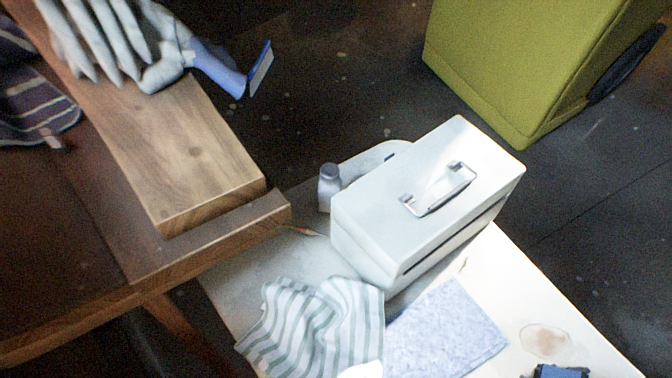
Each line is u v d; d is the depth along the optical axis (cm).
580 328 72.4
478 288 74.7
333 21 213.0
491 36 170.5
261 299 72.5
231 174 57.7
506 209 173.8
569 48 151.3
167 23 62.9
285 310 65.6
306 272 74.9
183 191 56.3
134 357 134.3
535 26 157.2
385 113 192.3
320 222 79.1
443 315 72.0
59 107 65.0
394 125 189.7
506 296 74.3
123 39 58.0
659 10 171.5
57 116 64.3
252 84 190.9
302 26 211.1
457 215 63.8
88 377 111.7
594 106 195.4
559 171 182.3
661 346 152.3
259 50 204.3
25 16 64.4
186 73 64.4
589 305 157.9
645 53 184.2
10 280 54.5
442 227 62.9
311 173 177.7
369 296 64.3
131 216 59.0
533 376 63.8
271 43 206.3
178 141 59.5
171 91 62.9
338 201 64.1
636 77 199.5
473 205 64.6
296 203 80.5
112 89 62.2
